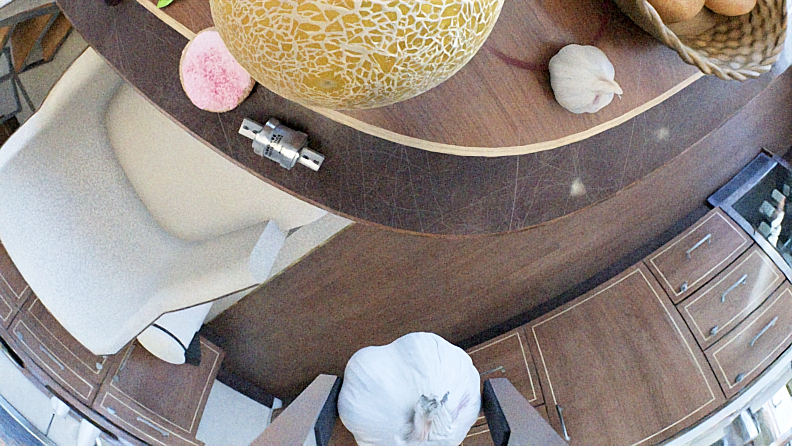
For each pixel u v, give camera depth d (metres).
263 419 1.876
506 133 0.225
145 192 0.548
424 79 0.105
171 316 1.052
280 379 1.900
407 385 0.087
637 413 0.739
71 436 0.636
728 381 0.549
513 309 1.451
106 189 0.467
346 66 0.087
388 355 0.098
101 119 0.429
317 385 0.100
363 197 0.258
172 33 0.169
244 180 0.538
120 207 0.502
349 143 0.232
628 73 0.188
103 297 0.417
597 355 1.005
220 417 1.615
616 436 0.732
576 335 1.129
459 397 0.087
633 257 1.233
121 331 0.413
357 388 0.090
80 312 0.358
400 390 0.086
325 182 0.250
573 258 1.269
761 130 0.809
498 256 1.259
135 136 0.470
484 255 1.256
